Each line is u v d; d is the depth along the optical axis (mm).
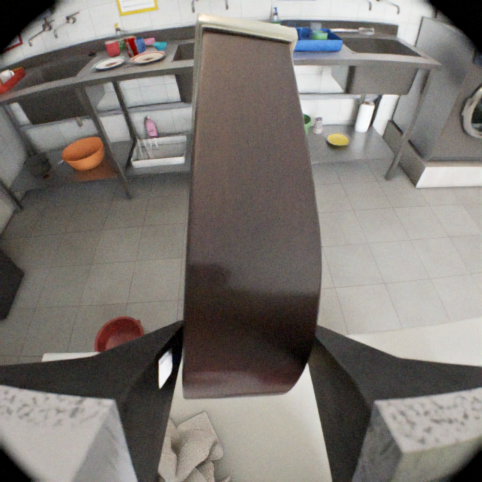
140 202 2041
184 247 1760
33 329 1446
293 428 426
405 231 1763
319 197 1989
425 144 1857
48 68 1633
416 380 53
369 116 2061
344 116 2243
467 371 54
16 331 1439
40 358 1344
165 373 77
